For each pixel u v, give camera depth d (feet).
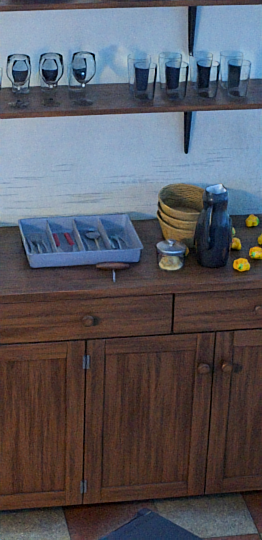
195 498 15.364
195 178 14.876
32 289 13.473
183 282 13.613
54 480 14.425
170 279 13.672
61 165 14.617
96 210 14.888
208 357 14.003
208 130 14.659
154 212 14.984
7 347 13.659
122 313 13.662
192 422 14.310
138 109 13.616
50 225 14.615
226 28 14.203
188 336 13.869
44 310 13.538
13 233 14.637
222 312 13.802
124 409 14.163
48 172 14.632
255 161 14.880
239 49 14.317
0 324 13.542
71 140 14.512
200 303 13.727
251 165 14.894
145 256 14.141
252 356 14.092
